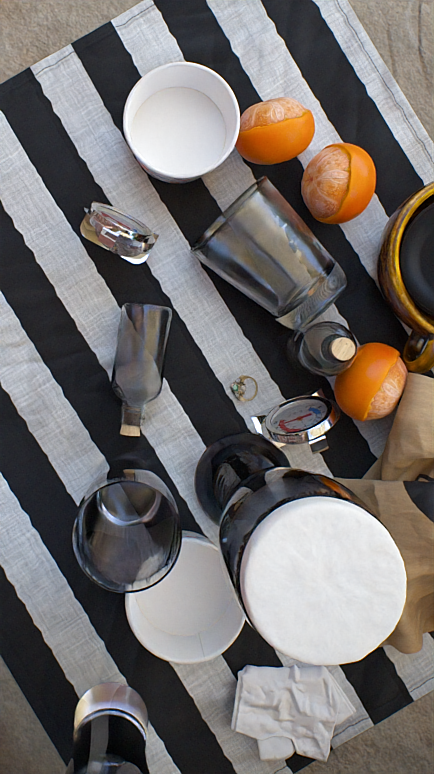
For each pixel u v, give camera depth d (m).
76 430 0.609
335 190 0.567
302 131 0.568
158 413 0.610
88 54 0.627
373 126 0.625
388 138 0.624
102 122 0.624
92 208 0.573
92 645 0.599
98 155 0.622
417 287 0.551
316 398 0.589
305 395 0.606
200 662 0.599
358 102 0.626
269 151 0.573
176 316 0.614
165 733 0.596
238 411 0.610
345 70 0.627
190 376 0.612
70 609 0.601
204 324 0.610
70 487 0.606
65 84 0.626
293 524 0.347
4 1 0.631
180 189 0.621
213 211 0.620
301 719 0.576
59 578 0.602
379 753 0.596
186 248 0.618
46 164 0.622
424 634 0.601
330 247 0.619
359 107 0.626
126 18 0.629
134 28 0.629
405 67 0.629
